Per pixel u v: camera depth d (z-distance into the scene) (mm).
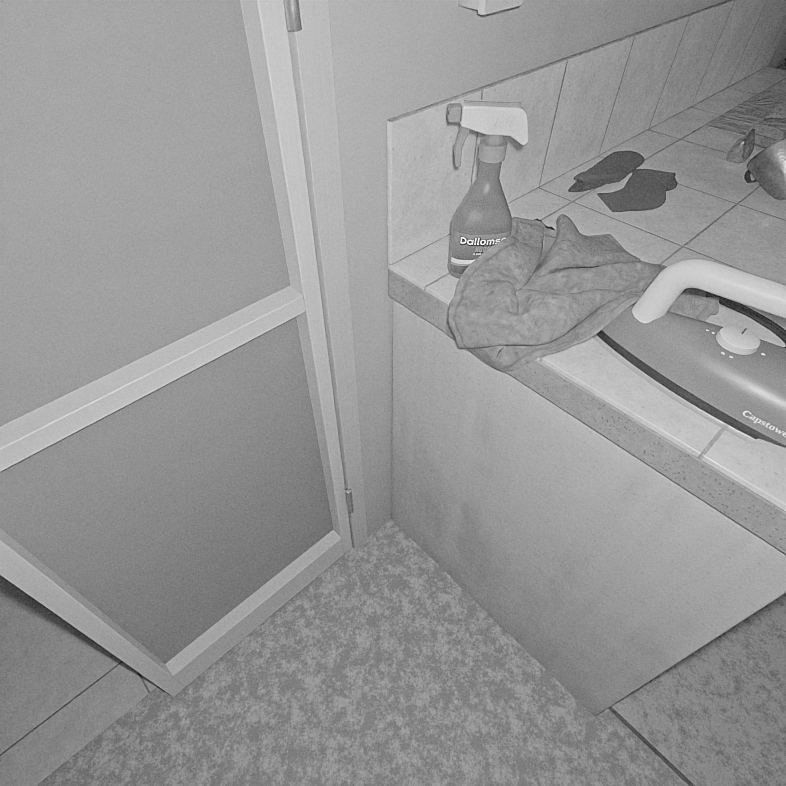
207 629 1066
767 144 1009
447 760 1000
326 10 484
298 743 1019
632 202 872
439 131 666
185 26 444
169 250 546
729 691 1082
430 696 1074
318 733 1030
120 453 652
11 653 1133
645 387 582
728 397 525
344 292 722
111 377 574
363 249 706
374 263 738
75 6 388
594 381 589
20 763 1000
